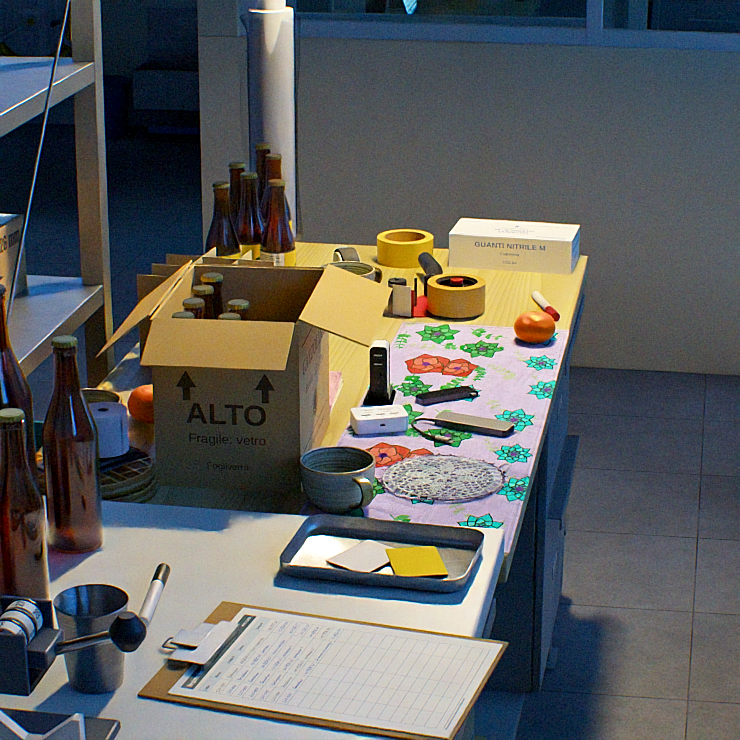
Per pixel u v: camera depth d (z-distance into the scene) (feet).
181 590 7.200
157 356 8.174
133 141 28.427
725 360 18.446
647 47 17.792
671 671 12.771
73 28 9.695
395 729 6.185
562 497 11.295
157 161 27.162
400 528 7.666
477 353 10.356
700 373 18.537
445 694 6.410
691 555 14.545
